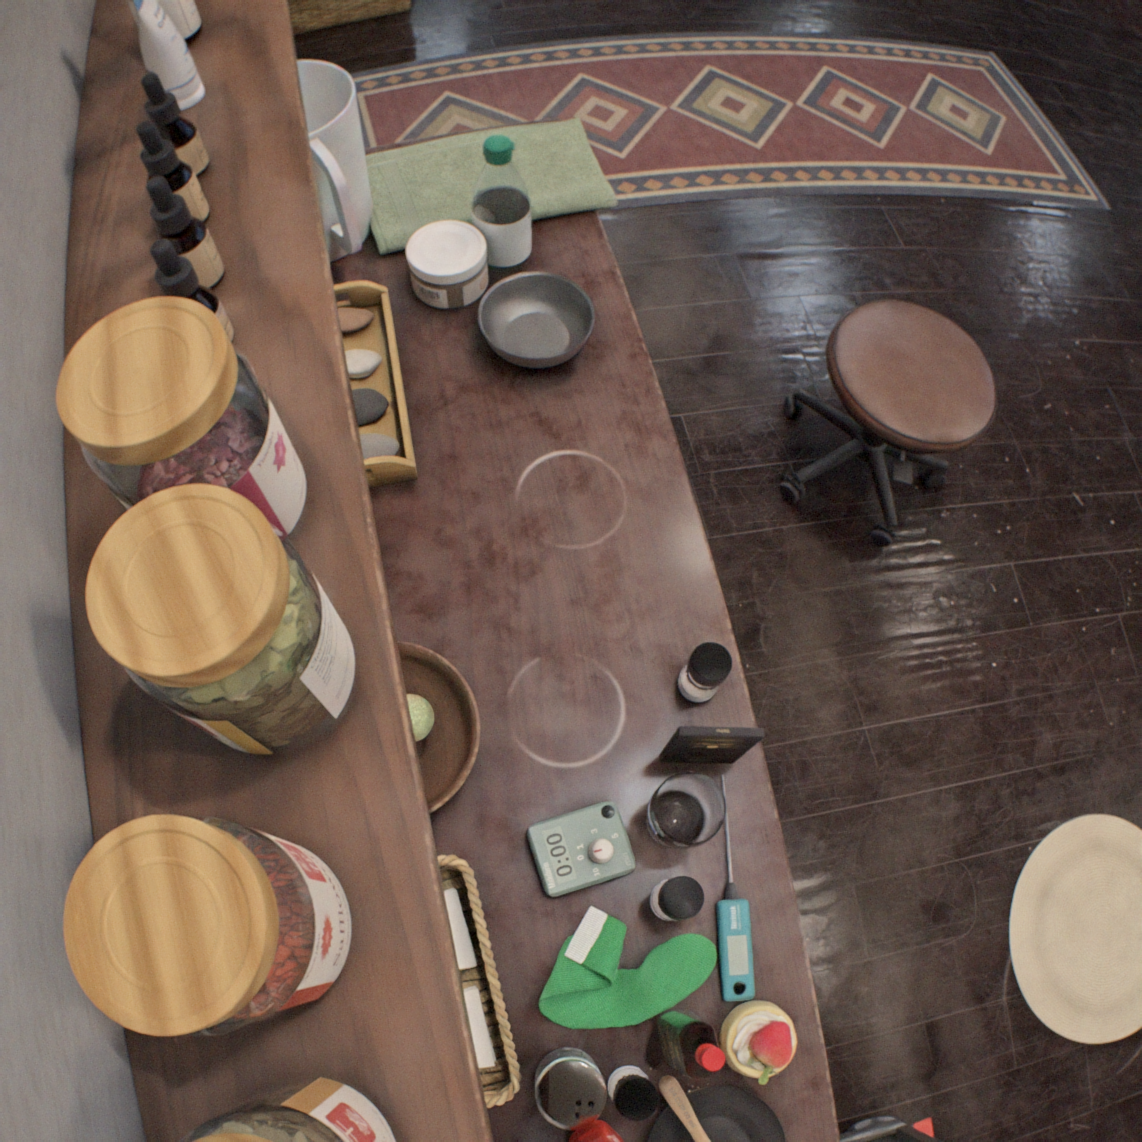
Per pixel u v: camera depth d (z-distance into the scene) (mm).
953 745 1741
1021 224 1874
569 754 947
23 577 445
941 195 1891
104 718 491
